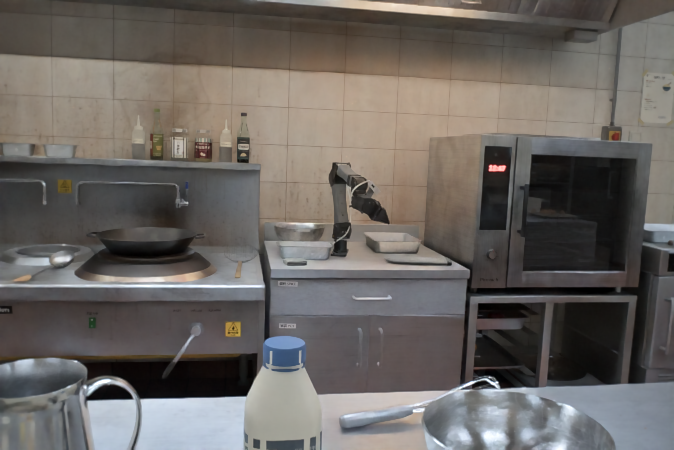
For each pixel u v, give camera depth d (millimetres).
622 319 2882
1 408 571
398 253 2966
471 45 3300
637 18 2876
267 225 3212
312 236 2917
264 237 3218
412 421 980
